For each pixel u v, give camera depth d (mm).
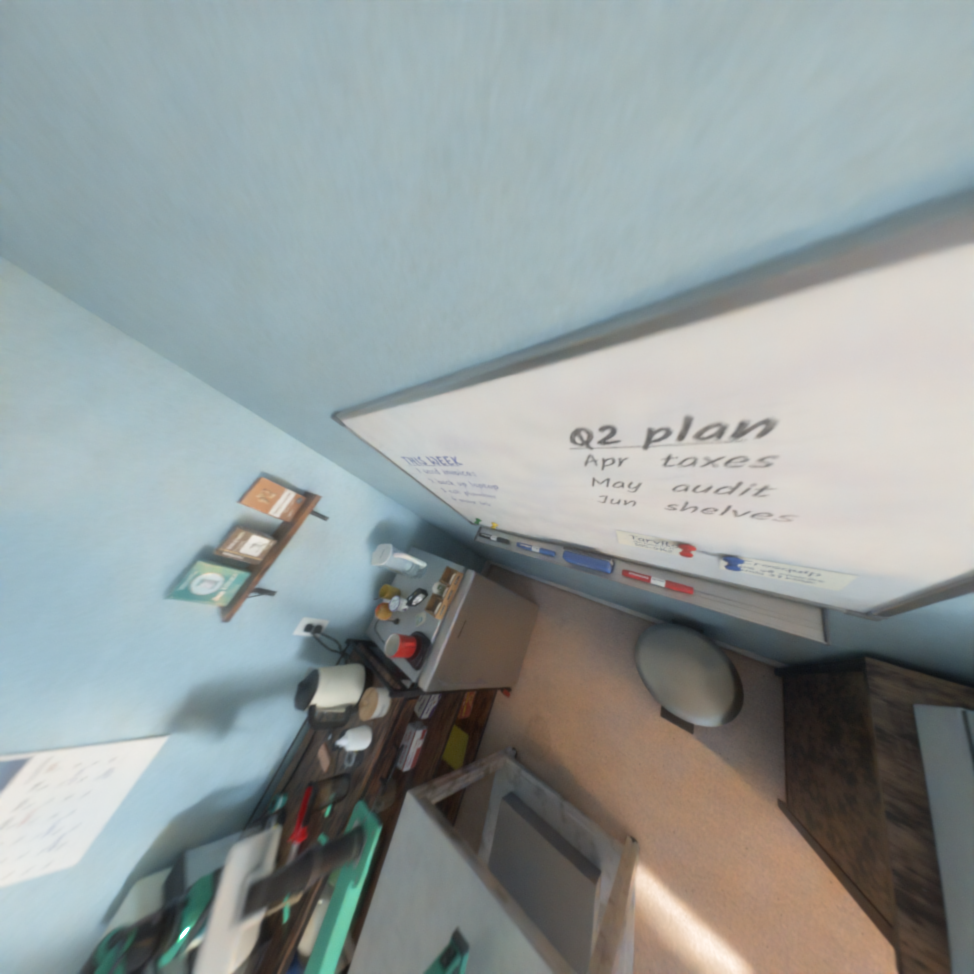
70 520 668
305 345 406
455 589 1076
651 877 969
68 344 646
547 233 174
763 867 870
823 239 136
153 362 736
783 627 459
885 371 160
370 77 150
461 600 1044
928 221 114
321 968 346
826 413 190
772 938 811
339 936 362
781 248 143
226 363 601
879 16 93
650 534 467
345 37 142
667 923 910
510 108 139
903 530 253
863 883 511
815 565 355
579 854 976
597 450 322
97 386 678
